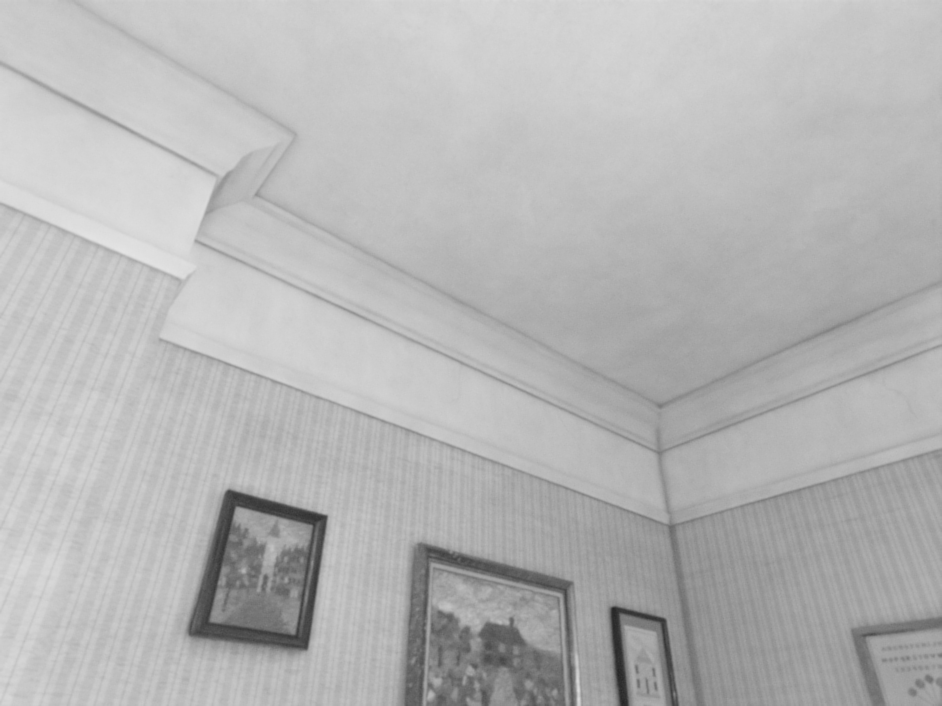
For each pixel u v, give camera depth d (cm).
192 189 168.4
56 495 118.7
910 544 218.8
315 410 198.9
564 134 180.5
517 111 174.6
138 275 148.1
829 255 219.3
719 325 254.5
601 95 169.9
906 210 201.3
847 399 254.0
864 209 201.3
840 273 226.9
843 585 230.4
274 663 159.0
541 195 199.7
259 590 162.6
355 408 208.1
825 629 229.7
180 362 177.2
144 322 144.1
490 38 157.4
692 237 213.6
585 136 180.9
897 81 164.5
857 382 253.4
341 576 180.5
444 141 183.5
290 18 154.4
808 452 258.4
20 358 124.7
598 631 236.9
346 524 188.7
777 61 160.7
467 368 253.3
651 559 276.6
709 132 178.8
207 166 173.2
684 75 164.5
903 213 202.4
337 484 192.6
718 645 258.2
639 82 166.4
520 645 208.6
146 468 159.4
